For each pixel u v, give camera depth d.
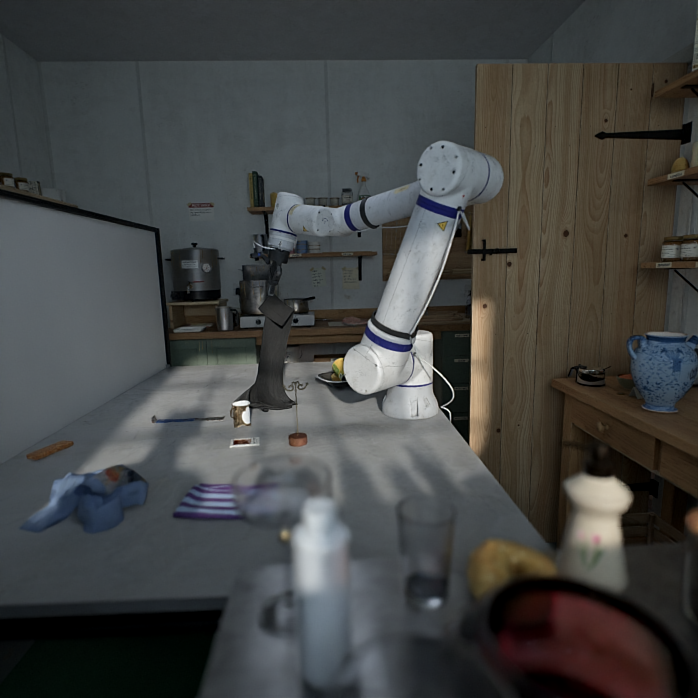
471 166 1.162
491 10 2.517
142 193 3.138
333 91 3.094
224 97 3.065
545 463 2.018
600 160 1.816
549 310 1.905
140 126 3.068
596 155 1.812
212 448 1.352
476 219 1.829
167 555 0.840
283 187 3.179
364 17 2.551
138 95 3.034
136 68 3.007
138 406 1.809
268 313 1.729
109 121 3.053
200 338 2.771
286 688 0.428
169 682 1.160
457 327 2.842
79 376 1.683
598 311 1.917
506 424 1.978
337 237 3.254
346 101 3.109
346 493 1.057
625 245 1.877
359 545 0.855
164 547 0.865
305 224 1.569
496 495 1.029
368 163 3.182
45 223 1.509
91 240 1.796
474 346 1.914
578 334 1.929
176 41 2.761
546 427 1.990
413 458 1.242
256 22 2.573
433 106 3.143
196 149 3.110
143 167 3.111
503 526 0.906
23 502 1.055
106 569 0.805
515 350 1.926
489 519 0.932
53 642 1.297
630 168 1.827
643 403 1.470
